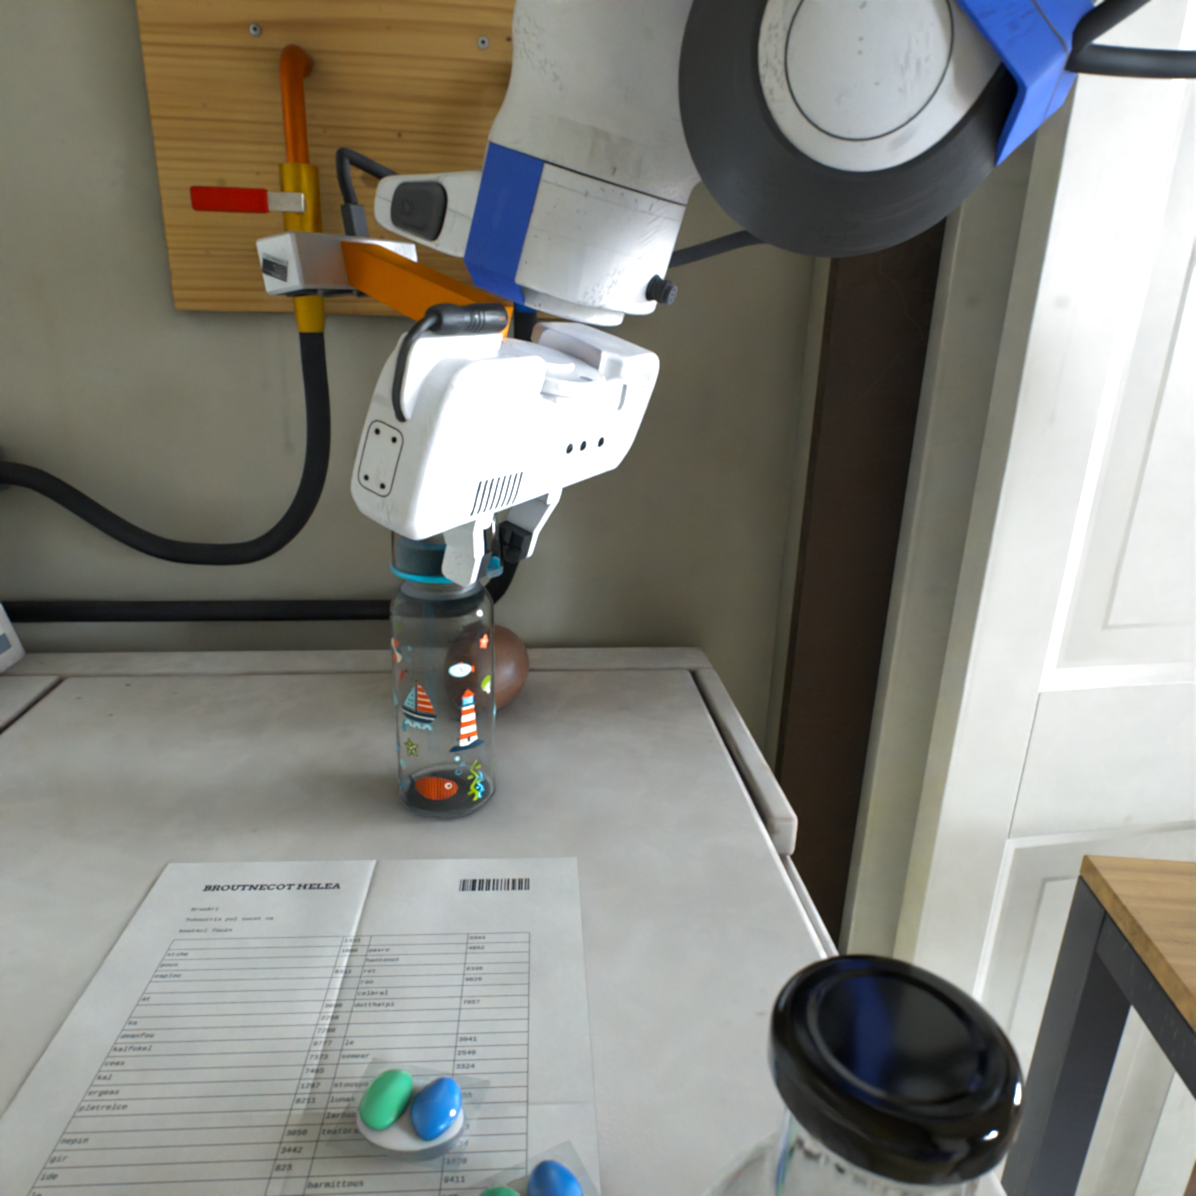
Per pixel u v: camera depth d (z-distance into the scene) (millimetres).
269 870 437
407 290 410
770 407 748
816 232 262
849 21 222
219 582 754
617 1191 284
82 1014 347
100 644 763
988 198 615
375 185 646
